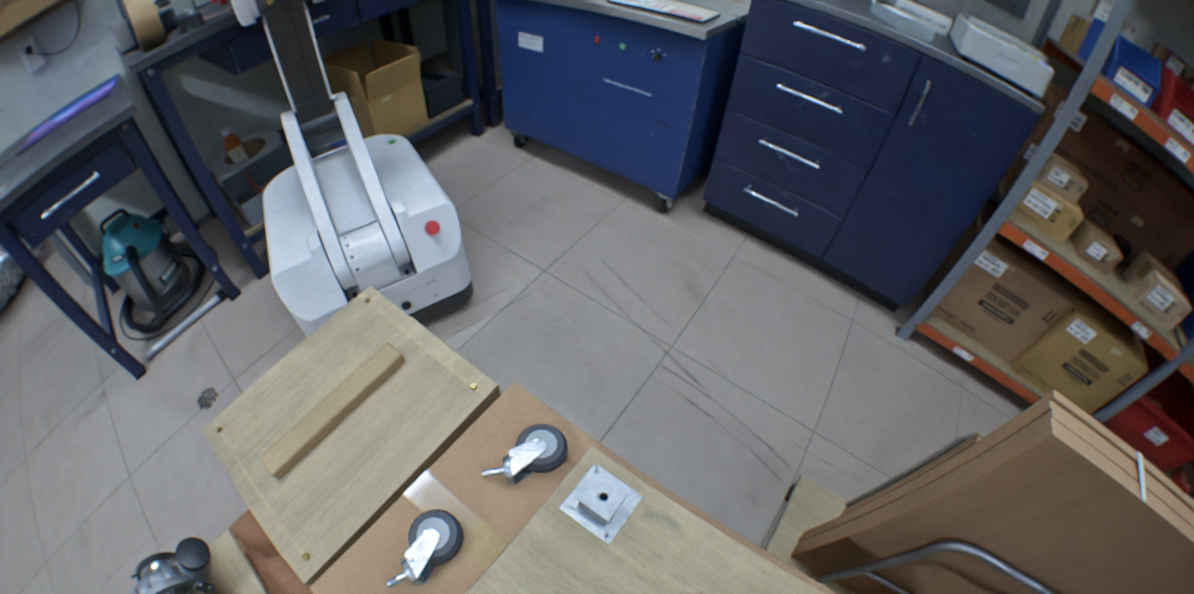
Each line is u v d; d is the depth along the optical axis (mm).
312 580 502
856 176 1153
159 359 1194
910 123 918
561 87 1558
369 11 1276
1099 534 268
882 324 1340
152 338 1245
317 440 627
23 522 711
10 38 656
